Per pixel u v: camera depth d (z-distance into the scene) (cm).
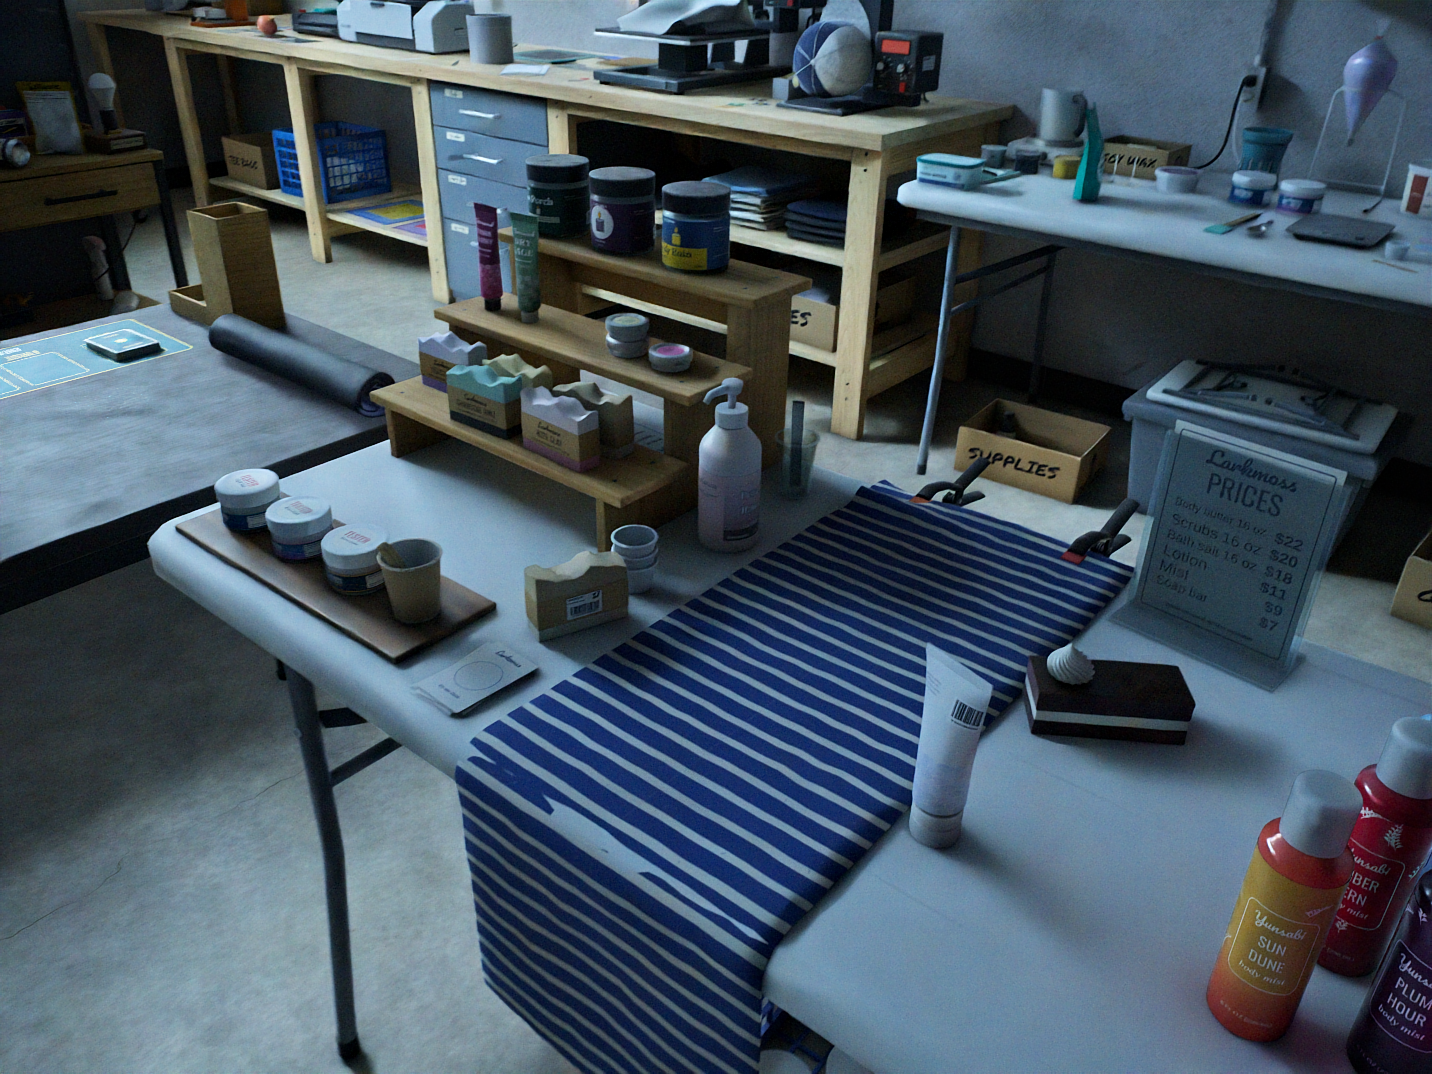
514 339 124.4
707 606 104.0
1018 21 312.6
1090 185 253.9
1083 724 88.3
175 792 186.6
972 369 361.6
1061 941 71.2
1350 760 87.2
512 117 359.1
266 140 511.7
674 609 103.9
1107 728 88.2
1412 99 261.5
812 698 92.2
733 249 356.8
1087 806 82.0
